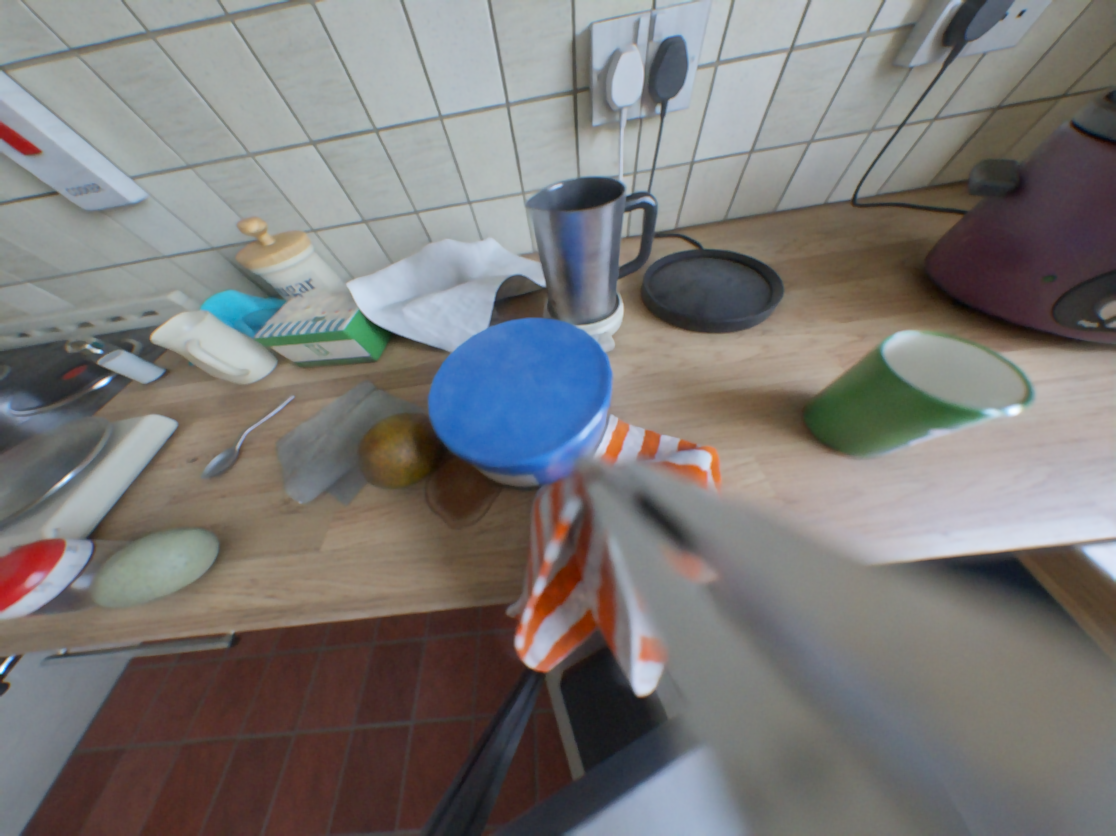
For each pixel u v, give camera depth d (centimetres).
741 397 29.1
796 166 46.0
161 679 93.5
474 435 20.5
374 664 88.9
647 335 36.5
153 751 83.1
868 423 20.8
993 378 18.4
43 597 21.6
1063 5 33.8
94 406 42.4
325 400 36.6
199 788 77.4
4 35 28.8
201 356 33.1
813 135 42.6
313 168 40.2
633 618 12.8
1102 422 23.4
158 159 37.8
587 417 20.2
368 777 74.9
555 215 24.2
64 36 29.2
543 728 76.2
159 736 85.0
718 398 29.4
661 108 35.1
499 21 31.0
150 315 54.4
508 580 21.8
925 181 49.6
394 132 37.7
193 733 84.4
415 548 24.1
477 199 45.4
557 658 20.2
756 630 65.0
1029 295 26.9
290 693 87.2
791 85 37.5
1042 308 26.7
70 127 34.8
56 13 28.0
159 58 30.9
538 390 22.4
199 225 44.8
